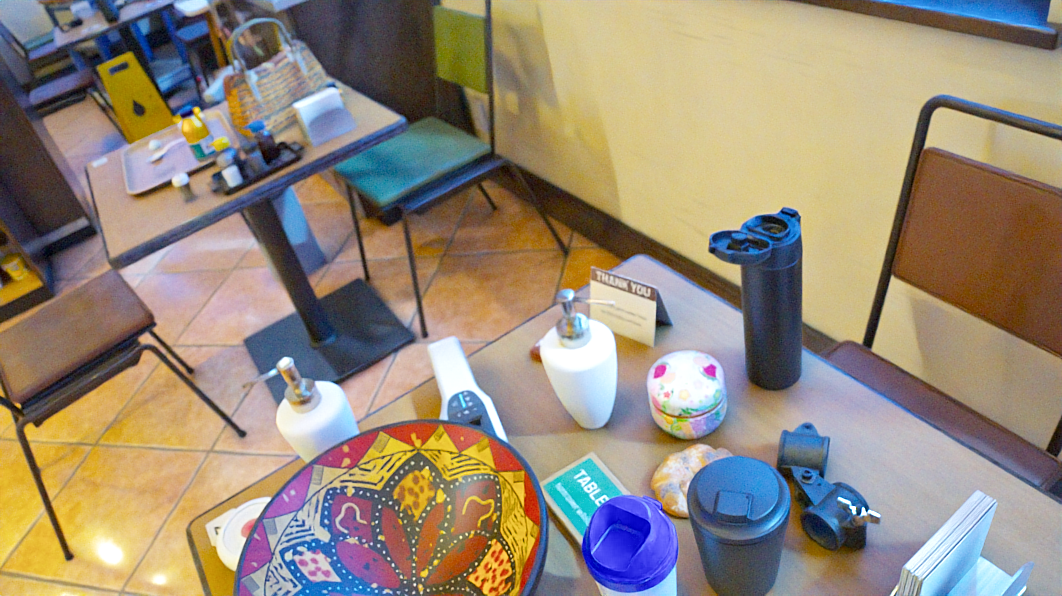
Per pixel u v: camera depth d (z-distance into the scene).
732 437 0.817
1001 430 1.032
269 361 2.280
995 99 1.082
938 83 1.152
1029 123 0.907
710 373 0.794
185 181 1.621
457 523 0.747
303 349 2.292
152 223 1.607
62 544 1.794
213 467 1.991
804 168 1.508
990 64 1.061
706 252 1.967
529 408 0.920
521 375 0.970
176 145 1.970
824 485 0.697
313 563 0.718
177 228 1.563
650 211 2.103
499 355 1.011
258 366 2.272
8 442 2.274
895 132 1.271
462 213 2.798
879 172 1.346
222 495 1.901
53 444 2.218
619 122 2.008
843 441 0.779
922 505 0.698
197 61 5.613
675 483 0.757
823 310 1.677
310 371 2.198
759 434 0.812
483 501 0.735
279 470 0.923
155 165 1.885
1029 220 0.938
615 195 2.224
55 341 1.793
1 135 3.007
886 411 0.797
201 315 2.628
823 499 0.684
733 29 1.478
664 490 0.756
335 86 1.877
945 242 1.056
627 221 2.241
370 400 2.078
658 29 1.675
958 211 1.024
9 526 1.966
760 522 0.584
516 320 2.224
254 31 2.845
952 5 1.065
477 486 0.743
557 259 2.428
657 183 2.001
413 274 2.126
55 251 3.341
